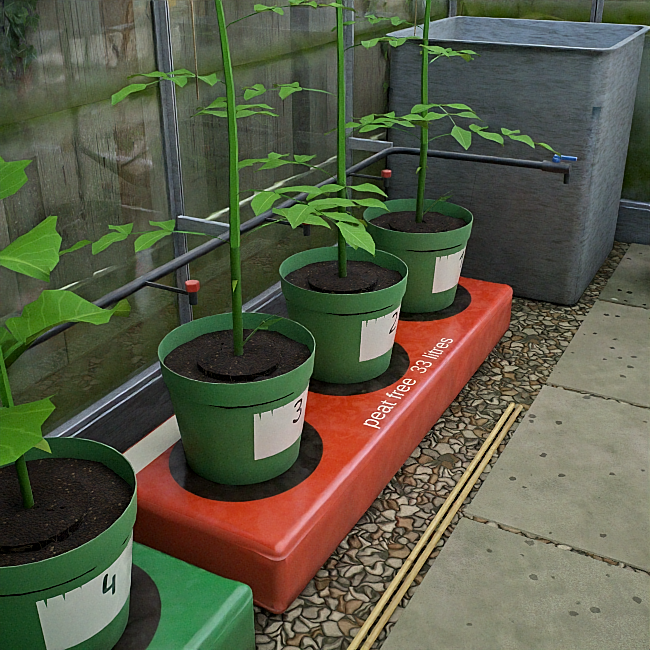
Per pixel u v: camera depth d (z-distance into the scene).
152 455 1.203
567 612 1.078
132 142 1.723
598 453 1.397
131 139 1.719
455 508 1.254
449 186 1.944
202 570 0.993
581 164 1.782
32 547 0.806
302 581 1.090
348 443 1.228
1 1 1.367
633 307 1.914
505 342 1.766
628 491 1.305
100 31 1.574
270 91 2.127
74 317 0.832
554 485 1.319
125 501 0.871
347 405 1.324
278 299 1.748
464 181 1.922
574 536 1.211
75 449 0.941
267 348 1.162
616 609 1.083
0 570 0.752
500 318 1.704
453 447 1.418
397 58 1.887
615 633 1.047
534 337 1.786
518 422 1.487
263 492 1.125
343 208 1.338
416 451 1.408
